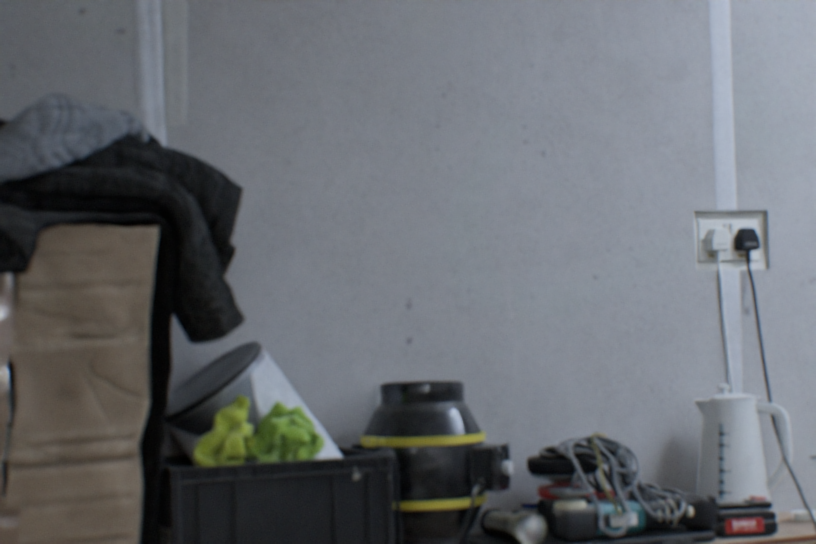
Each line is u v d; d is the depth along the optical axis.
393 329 3.042
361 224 3.025
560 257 3.192
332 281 2.996
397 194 3.057
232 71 2.936
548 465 3.001
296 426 2.671
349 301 3.008
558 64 3.210
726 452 3.163
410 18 3.084
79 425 2.398
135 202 2.464
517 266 3.153
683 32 3.332
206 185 2.603
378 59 3.053
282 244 2.960
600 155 3.239
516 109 3.167
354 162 3.025
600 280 3.227
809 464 3.412
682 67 3.327
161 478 2.604
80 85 2.823
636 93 3.280
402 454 2.816
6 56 2.774
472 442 2.851
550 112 3.198
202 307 2.515
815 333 3.433
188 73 2.903
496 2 3.160
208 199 2.601
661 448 3.267
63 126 2.454
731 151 3.366
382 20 3.060
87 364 2.415
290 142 2.975
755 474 3.163
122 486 2.418
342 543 2.697
